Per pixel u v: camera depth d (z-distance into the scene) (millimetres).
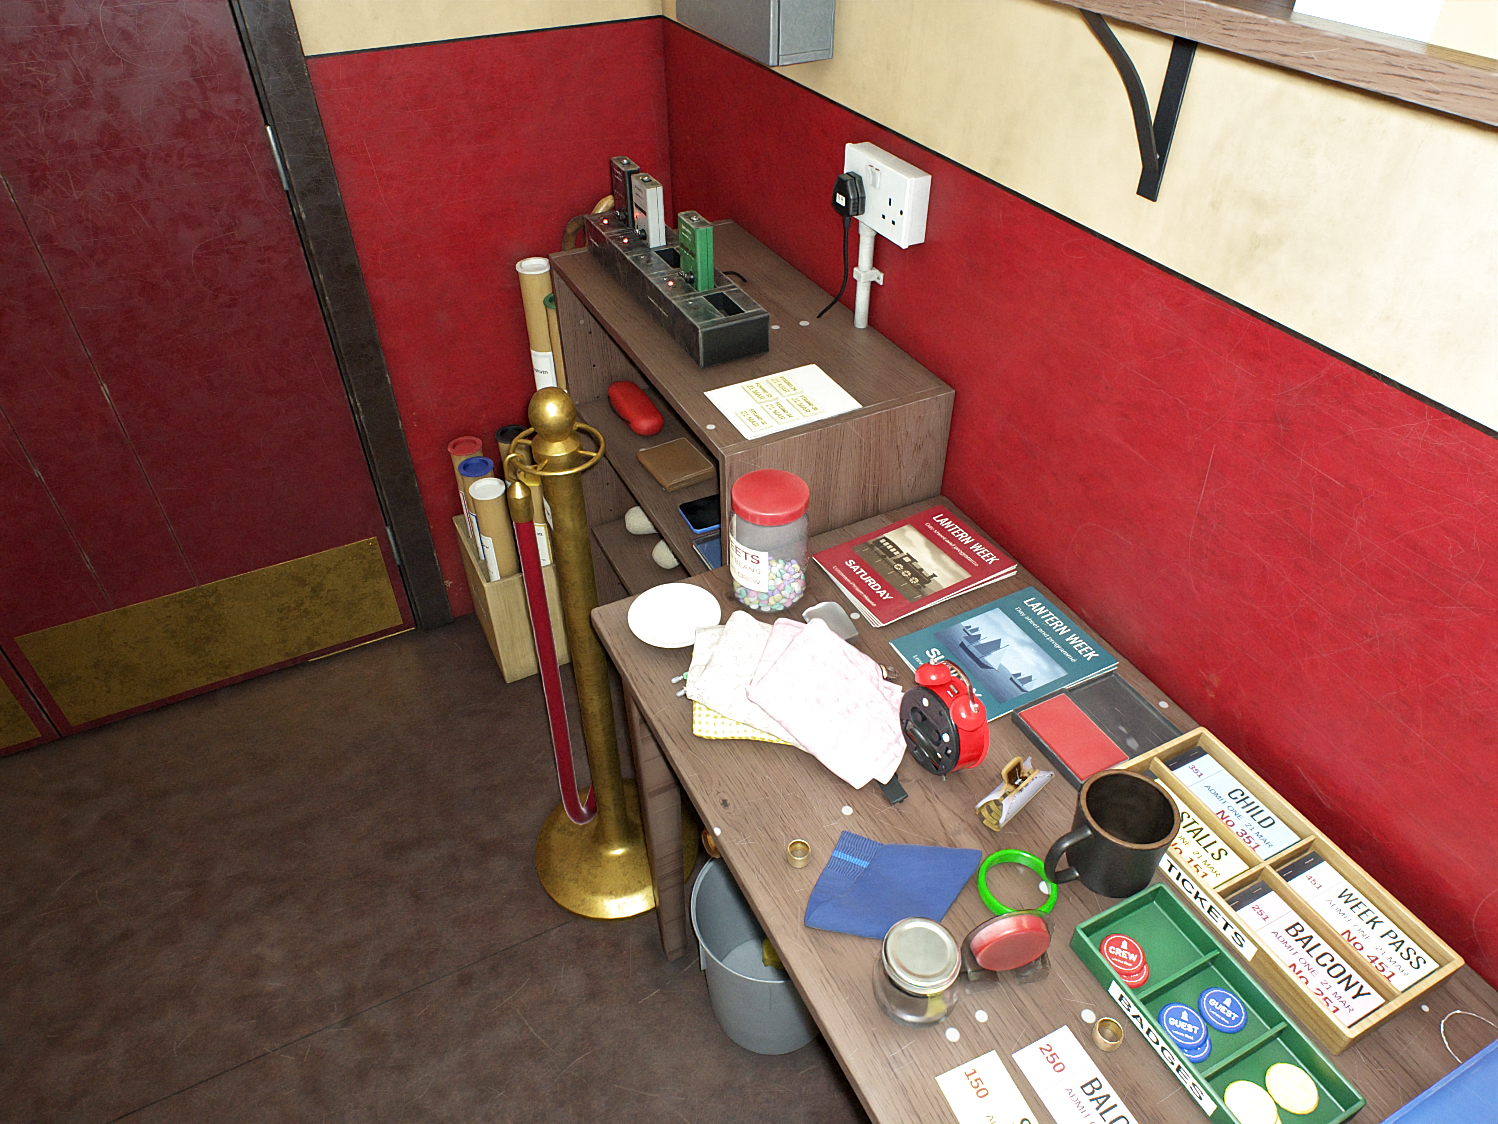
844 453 1259
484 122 1715
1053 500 1177
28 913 1737
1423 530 781
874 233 1329
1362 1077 786
